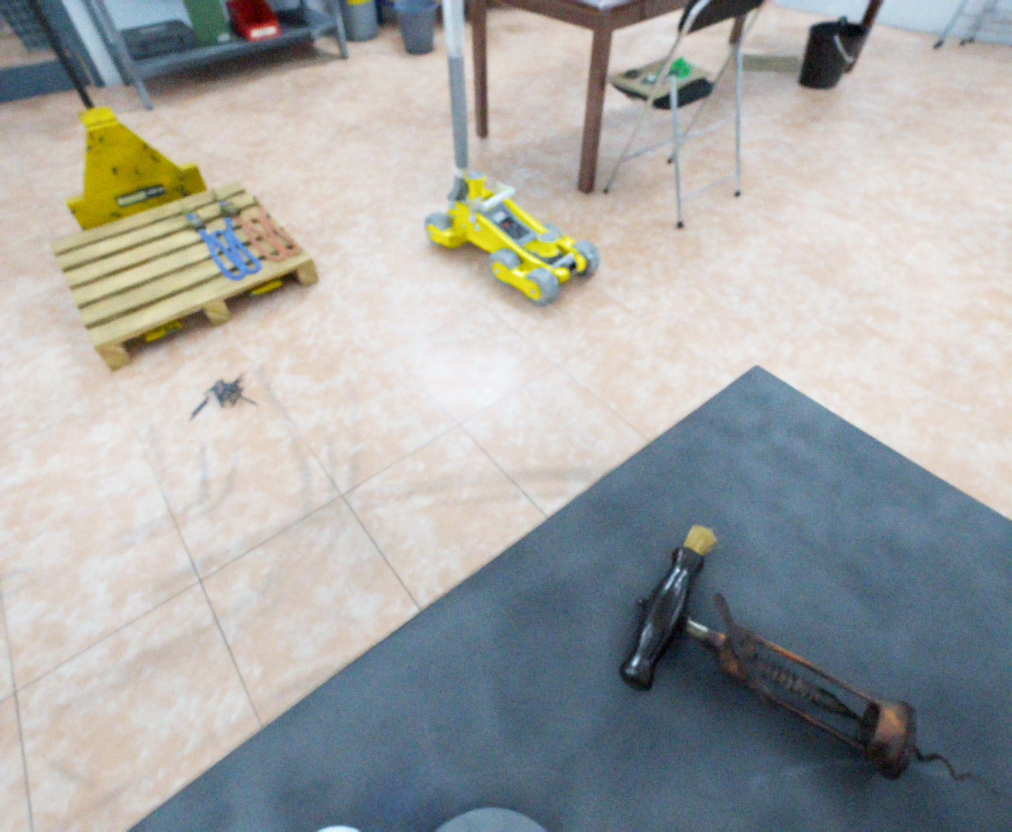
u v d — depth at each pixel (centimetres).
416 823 31.8
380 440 165.6
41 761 114.1
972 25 352.4
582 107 324.3
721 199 250.1
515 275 202.3
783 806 31.9
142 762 112.9
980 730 34.2
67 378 188.1
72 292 201.1
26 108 350.1
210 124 327.5
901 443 158.1
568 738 34.3
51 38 214.4
